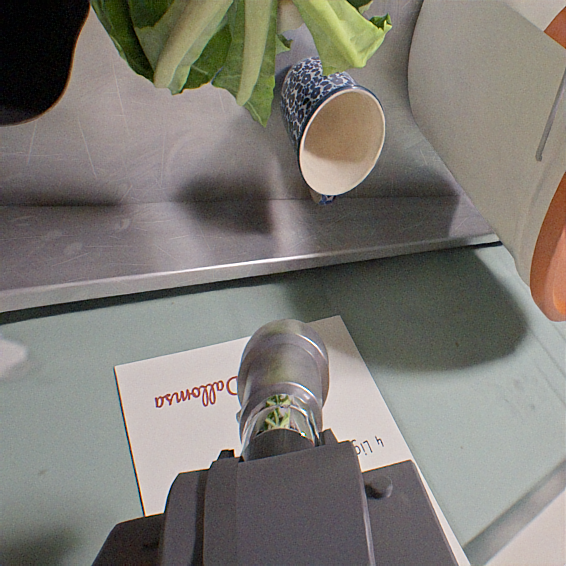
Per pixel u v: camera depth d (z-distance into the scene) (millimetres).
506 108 414
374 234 546
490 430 472
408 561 102
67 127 338
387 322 509
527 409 520
